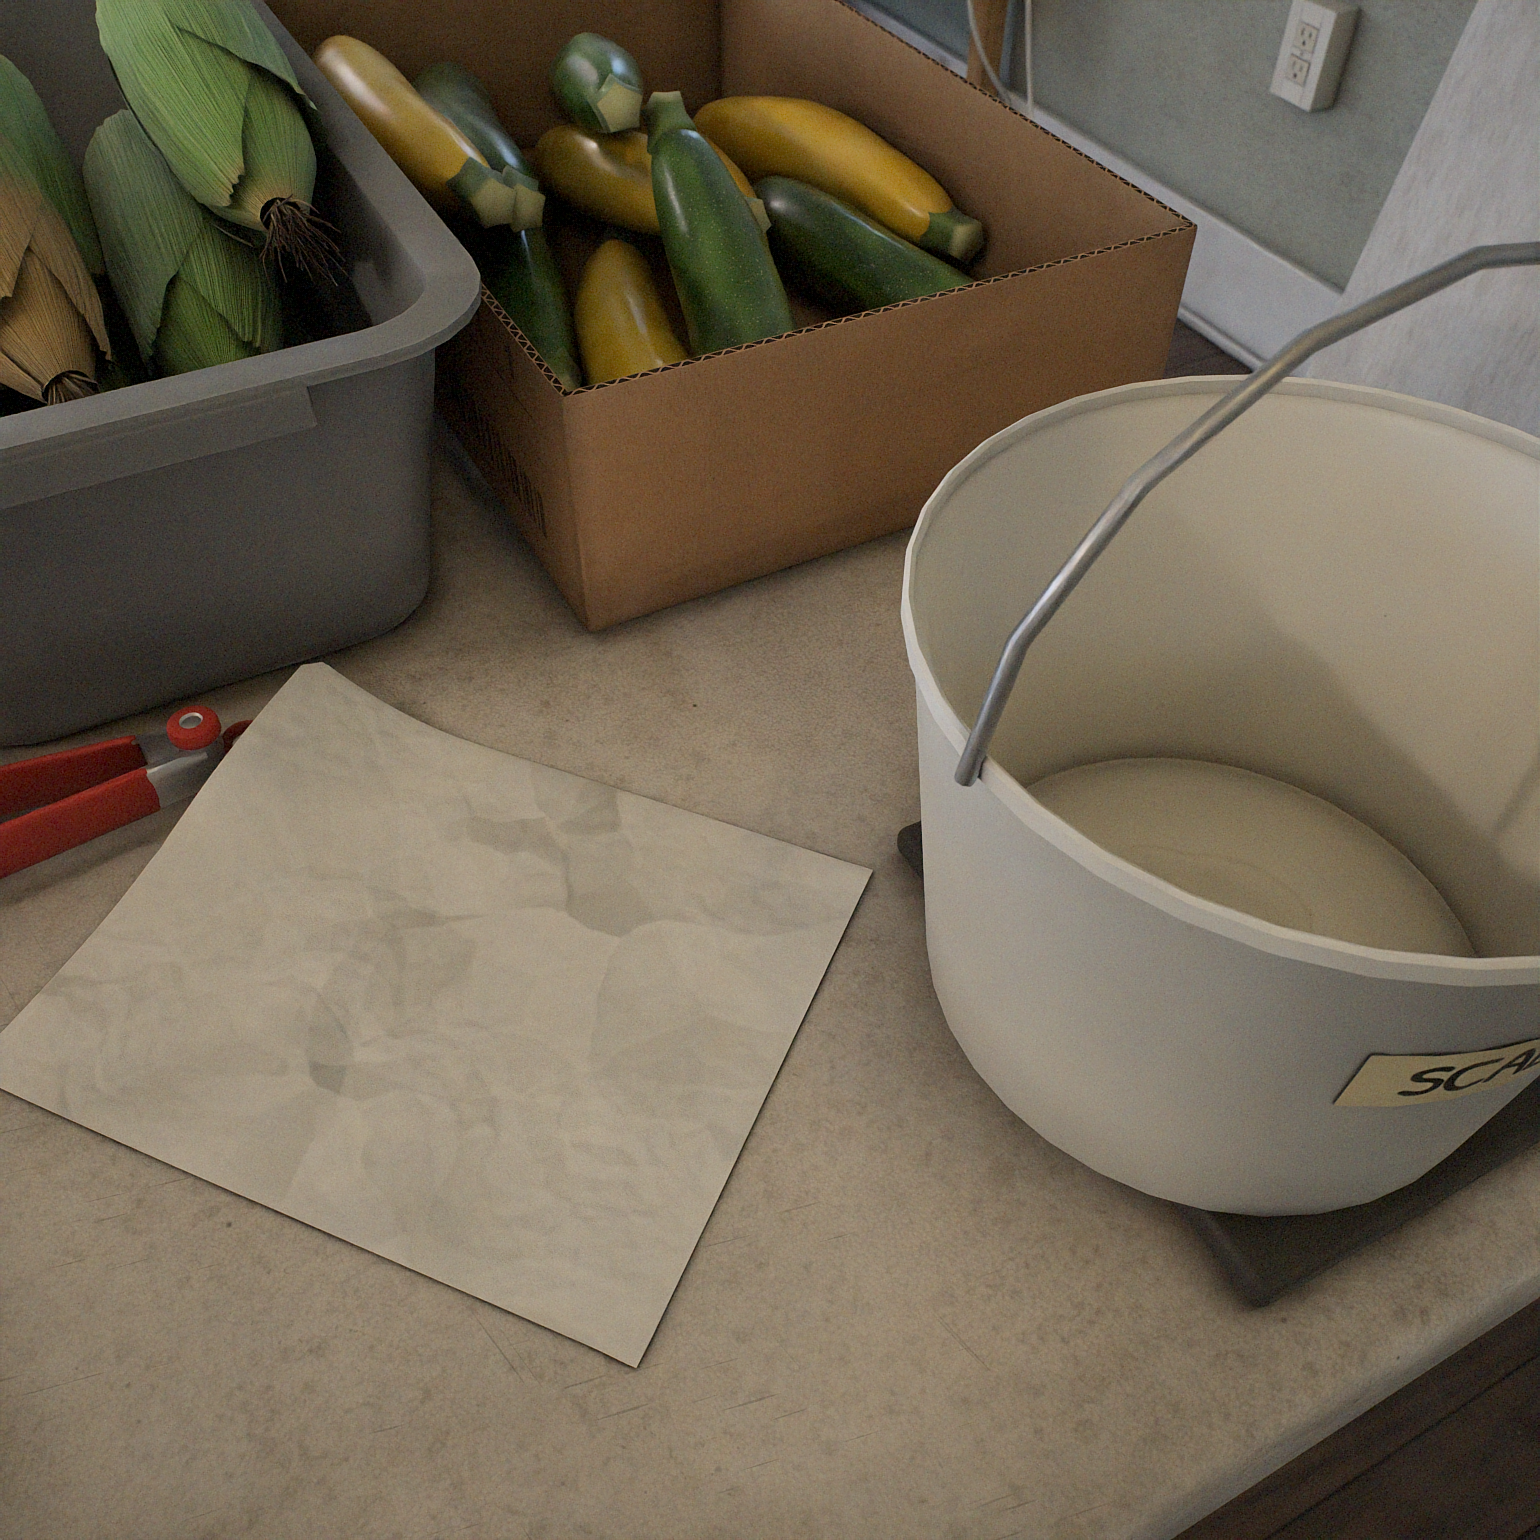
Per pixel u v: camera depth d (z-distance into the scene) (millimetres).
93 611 447
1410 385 1609
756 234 580
